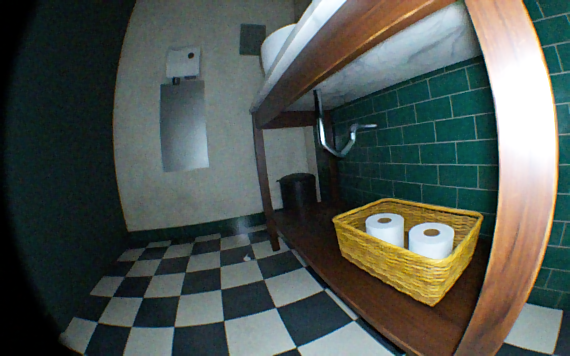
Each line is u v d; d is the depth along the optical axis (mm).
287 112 1064
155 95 1021
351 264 484
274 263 855
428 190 648
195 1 1115
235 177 1328
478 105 456
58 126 270
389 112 781
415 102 661
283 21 1533
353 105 988
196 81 1183
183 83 1131
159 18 967
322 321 475
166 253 842
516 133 86
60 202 249
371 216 563
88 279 277
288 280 715
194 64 1054
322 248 594
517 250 82
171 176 1085
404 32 336
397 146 765
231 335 384
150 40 954
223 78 1290
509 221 90
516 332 195
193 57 1044
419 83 632
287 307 547
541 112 69
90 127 554
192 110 1174
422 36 348
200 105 1204
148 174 991
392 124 775
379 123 841
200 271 729
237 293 607
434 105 593
